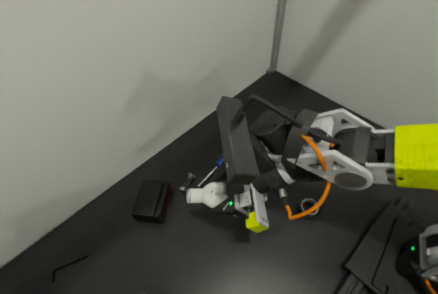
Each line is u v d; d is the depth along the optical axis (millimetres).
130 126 622
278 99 863
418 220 554
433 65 569
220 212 409
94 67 473
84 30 424
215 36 651
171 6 513
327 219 604
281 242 580
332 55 743
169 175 709
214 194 450
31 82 413
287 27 802
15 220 544
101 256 589
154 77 587
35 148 482
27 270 581
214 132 793
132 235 614
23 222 561
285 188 374
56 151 518
